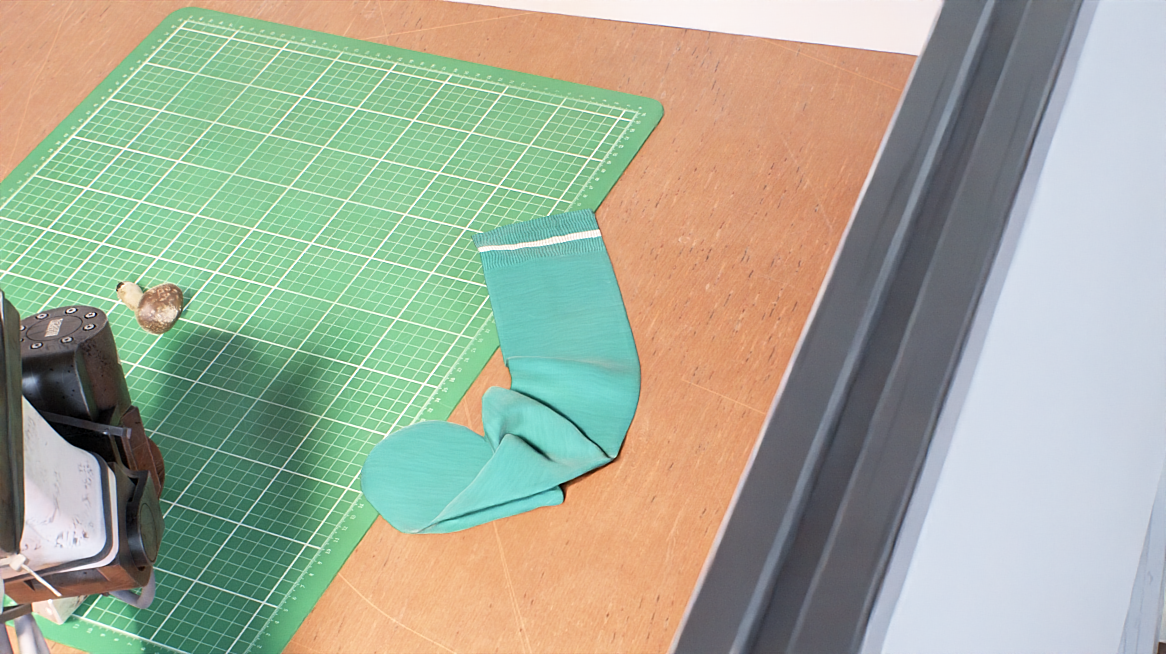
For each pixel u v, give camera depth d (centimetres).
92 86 164.9
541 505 127.6
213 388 138.7
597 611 122.3
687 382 134.8
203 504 131.4
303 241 148.4
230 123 159.2
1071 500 76.7
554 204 148.4
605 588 123.5
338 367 138.9
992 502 56.3
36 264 149.8
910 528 46.8
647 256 143.8
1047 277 58.9
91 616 125.8
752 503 47.8
